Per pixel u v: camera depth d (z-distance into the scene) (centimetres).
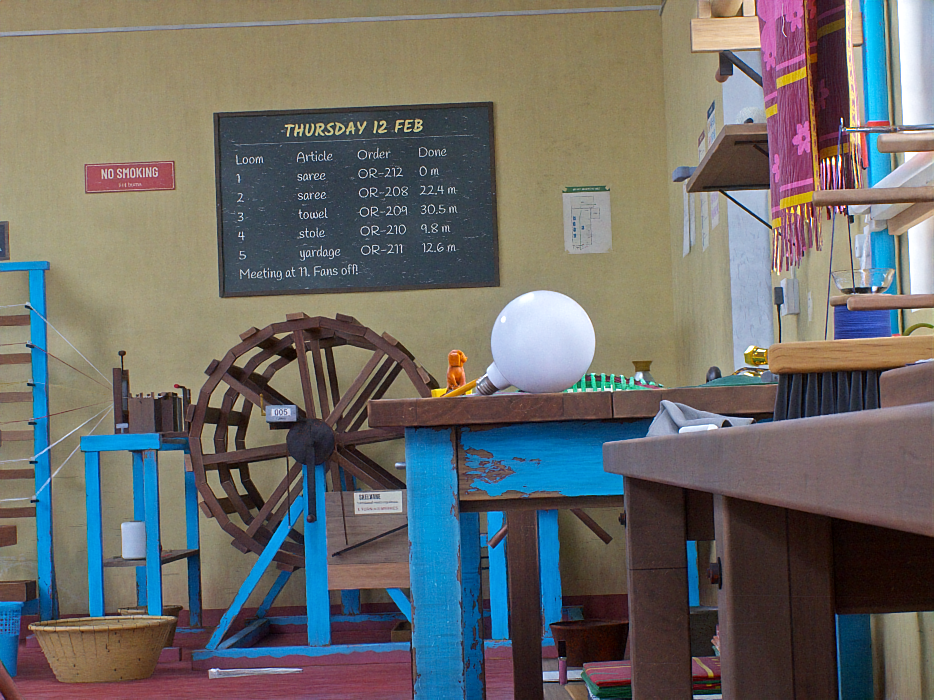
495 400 268.3
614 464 218.0
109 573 1021.2
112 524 1022.1
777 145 339.8
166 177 1027.6
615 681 382.2
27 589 974.3
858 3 469.0
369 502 829.8
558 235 1024.0
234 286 1024.7
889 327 230.6
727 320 773.6
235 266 1025.1
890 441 58.7
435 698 271.0
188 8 1031.3
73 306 1026.5
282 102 1028.8
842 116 314.3
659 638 236.0
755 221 757.3
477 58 1028.0
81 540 1022.0
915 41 422.8
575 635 560.0
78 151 1029.5
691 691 235.8
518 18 1028.5
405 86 1028.1
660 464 150.2
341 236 1024.8
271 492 1021.4
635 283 1022.5
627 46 1027.0
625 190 1024.3
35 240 1028.1
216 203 1025.7
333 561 829.2
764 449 88.0
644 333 1021.4
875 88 430.5
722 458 105.7
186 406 943.4
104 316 1026.1
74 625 832.9
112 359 1025.2
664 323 1021.5
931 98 422.3
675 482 137.4
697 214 876.5
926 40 422.7
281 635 982.5
